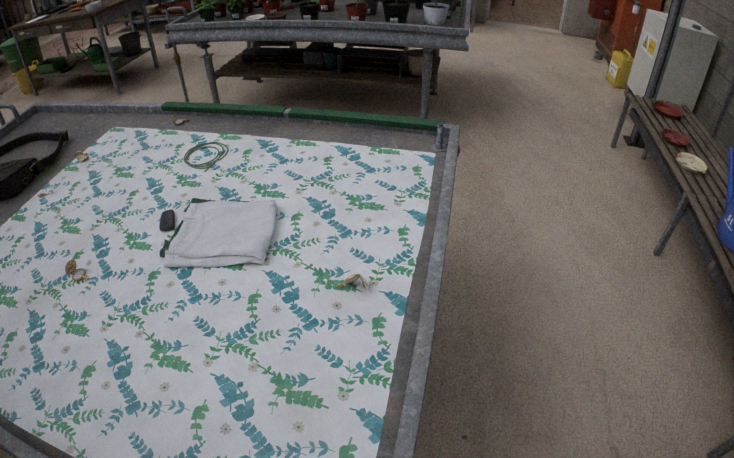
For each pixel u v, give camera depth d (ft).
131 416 1.985
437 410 4.394
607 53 13.295
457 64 12.197
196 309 2.580
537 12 18.314
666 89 9.258
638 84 10.038
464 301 5.564
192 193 3.503
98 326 2.410
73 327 2.403
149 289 2.690
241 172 3.748
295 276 2.811
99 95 11.234
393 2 7.422
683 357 4.687
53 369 2.145
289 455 1.899
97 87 11.775
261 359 2.323
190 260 2.856
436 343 5.071
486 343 5.053
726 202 4.715
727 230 4.397
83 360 2.214
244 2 7.834
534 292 5.655
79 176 3.760
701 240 4.959
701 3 8.972
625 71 11.004
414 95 10.417
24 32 10.138
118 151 4.103
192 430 1.959
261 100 10.287
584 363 4.761
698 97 9.394
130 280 2.727
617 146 8.744
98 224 3.197
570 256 6.171
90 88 11.770
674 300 5.425
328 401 2.136
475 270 5.986
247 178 3.675
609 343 4.957
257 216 3.161
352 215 3.292
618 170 8.000
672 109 7.454
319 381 2.227
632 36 12.200
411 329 2.500
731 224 4.325
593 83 11.567
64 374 2.116
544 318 5.313
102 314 2.488
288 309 2.603
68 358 2.210
